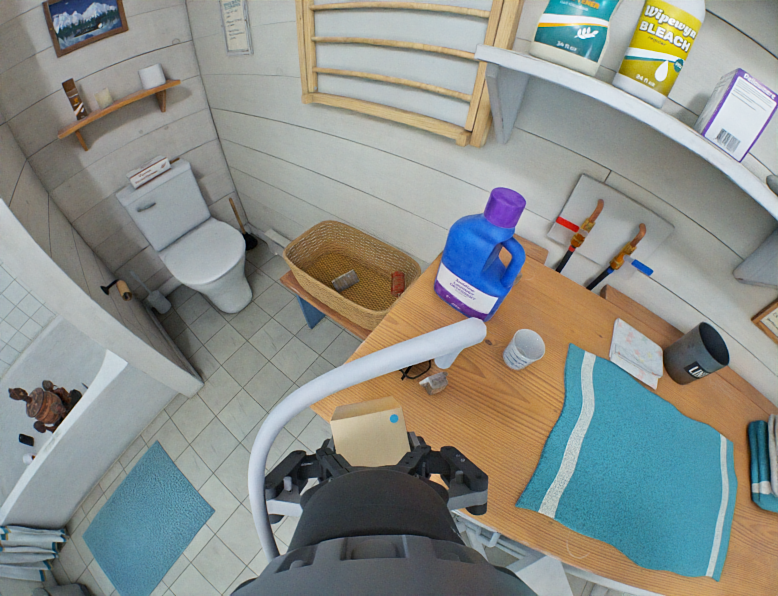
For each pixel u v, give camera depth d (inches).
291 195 50.76
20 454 21.99
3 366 21.88
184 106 40.31
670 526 11.58
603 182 20.87
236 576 27.92
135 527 27.51
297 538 2.82
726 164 7.14
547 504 13.36
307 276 36.83
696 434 15.98
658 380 19.51
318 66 26.78
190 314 56.77
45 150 20.74
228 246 47.39
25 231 12.38
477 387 18.29
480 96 20.30
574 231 22.45
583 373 19.35
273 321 58.66
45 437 27.15
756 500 10.49
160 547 26.94
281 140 40.92
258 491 2.40
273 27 25.24
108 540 23.80
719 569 8.14
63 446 22.11
